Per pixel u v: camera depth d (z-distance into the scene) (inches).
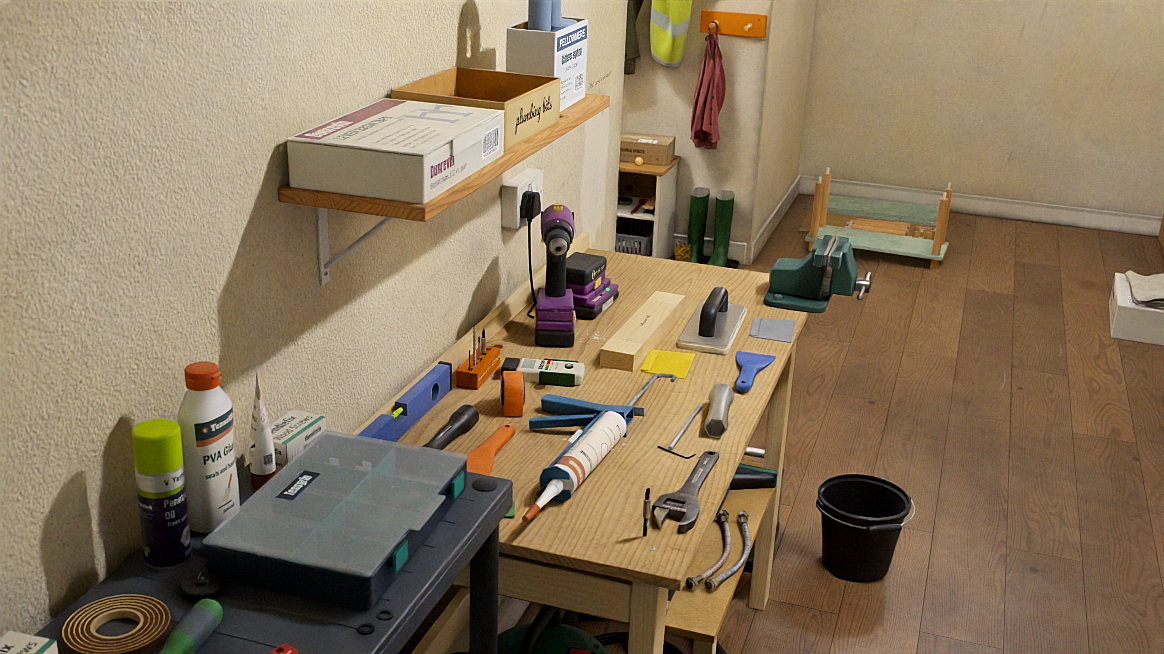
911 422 158.23
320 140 64.09
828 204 245.48
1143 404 165.94
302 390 71.05
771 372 90.46
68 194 50.19
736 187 209.70
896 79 243.87
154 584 53.98
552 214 91.06
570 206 113.55
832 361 175.66
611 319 99.04
